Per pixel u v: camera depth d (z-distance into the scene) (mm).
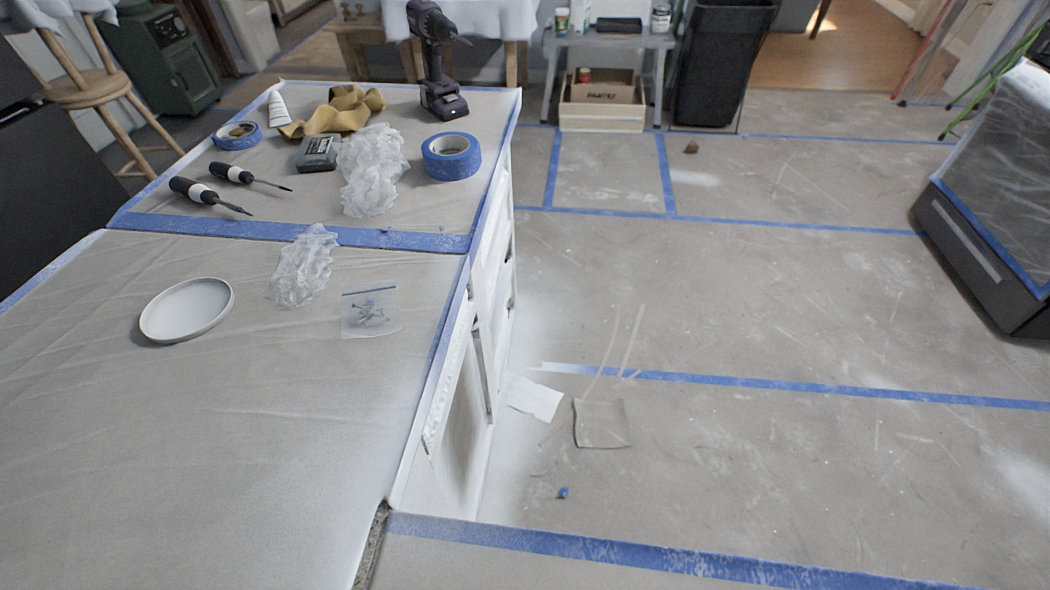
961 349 1674
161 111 3072
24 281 1708
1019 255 1622
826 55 3710
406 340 610
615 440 1451
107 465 498
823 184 2428
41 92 1881
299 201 839
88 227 1917
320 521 454
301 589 414
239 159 949
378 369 578
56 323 642
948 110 2992
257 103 1132
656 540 1250
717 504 1313
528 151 2722
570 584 413
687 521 1282
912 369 1617
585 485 1356
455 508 1014
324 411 539
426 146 879
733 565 417
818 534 1254
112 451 509
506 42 2577
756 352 1680
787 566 414
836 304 1836
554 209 2314
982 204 1786
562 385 1596
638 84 3070
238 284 691
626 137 2820
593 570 419
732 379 1601
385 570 423
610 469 1388
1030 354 1653
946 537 1243
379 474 485
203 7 3212
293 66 3742
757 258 2034
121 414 541
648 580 413
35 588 418
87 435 523
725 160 2613
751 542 1243
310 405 545
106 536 448
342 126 989
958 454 1402
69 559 434
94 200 1932
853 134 2797
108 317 649
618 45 2580
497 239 1219
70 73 1824
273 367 583
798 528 1265
